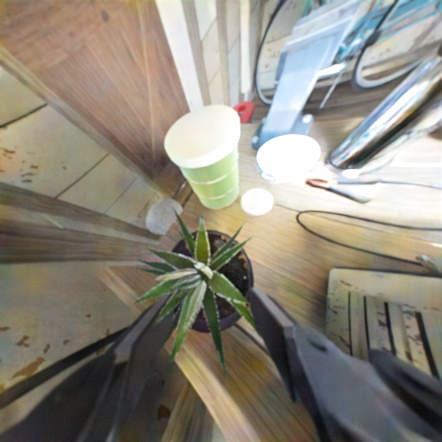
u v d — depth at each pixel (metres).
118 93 0.817
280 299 0.195
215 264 0.095
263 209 0.256
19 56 0.596
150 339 0.051
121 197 0.858
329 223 0.225
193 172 0.182
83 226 0.651
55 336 0.190
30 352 0.173
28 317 0.202
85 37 0.691
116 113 0.829
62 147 0.606
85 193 0.707
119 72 0.804
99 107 0.769
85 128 0.586
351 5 0.236
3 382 0.153
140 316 0.061
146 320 0.053
